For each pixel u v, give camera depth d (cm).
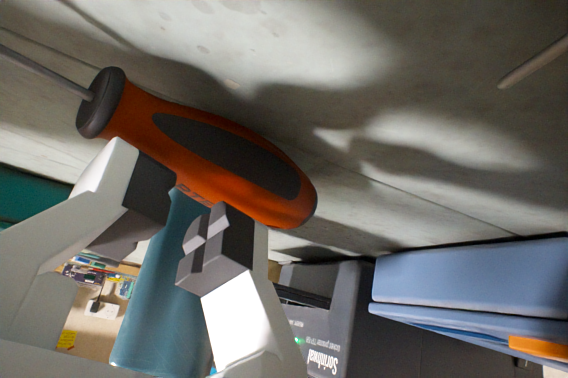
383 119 10.2
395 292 21.0
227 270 9.5
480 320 16.0
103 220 7.3
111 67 9.7
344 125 11.0
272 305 9.3
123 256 9.0
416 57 7.9
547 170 11.0
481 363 28.0
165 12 8.4
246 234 9.9
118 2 8.5
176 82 10.9
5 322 5.5
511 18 6.7
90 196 7.3
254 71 9.5
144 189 8.3
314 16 7.5
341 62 8.5
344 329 24.9
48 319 5.9
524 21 6.7
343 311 25.5
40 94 13.8
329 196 16.9
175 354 17.1
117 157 8.2
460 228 17.0
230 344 9.6
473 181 12.5
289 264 35.3
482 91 8.5
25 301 5.8
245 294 9.4
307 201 13.0
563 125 9.1
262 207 12.0
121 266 160.1
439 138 10.6
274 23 7.9
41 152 20.5
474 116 9.4
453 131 10.1
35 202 25.1
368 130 10.9
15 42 11.0
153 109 10.0
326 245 26.5
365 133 11.1
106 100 9.2
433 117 9.7
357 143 11.8
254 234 10.2
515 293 15.0
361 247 24.7
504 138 10.0
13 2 9.4
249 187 11.3
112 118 9.3
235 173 10.9
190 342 17.3
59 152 19.8
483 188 12.9
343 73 8.8
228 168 10.8
